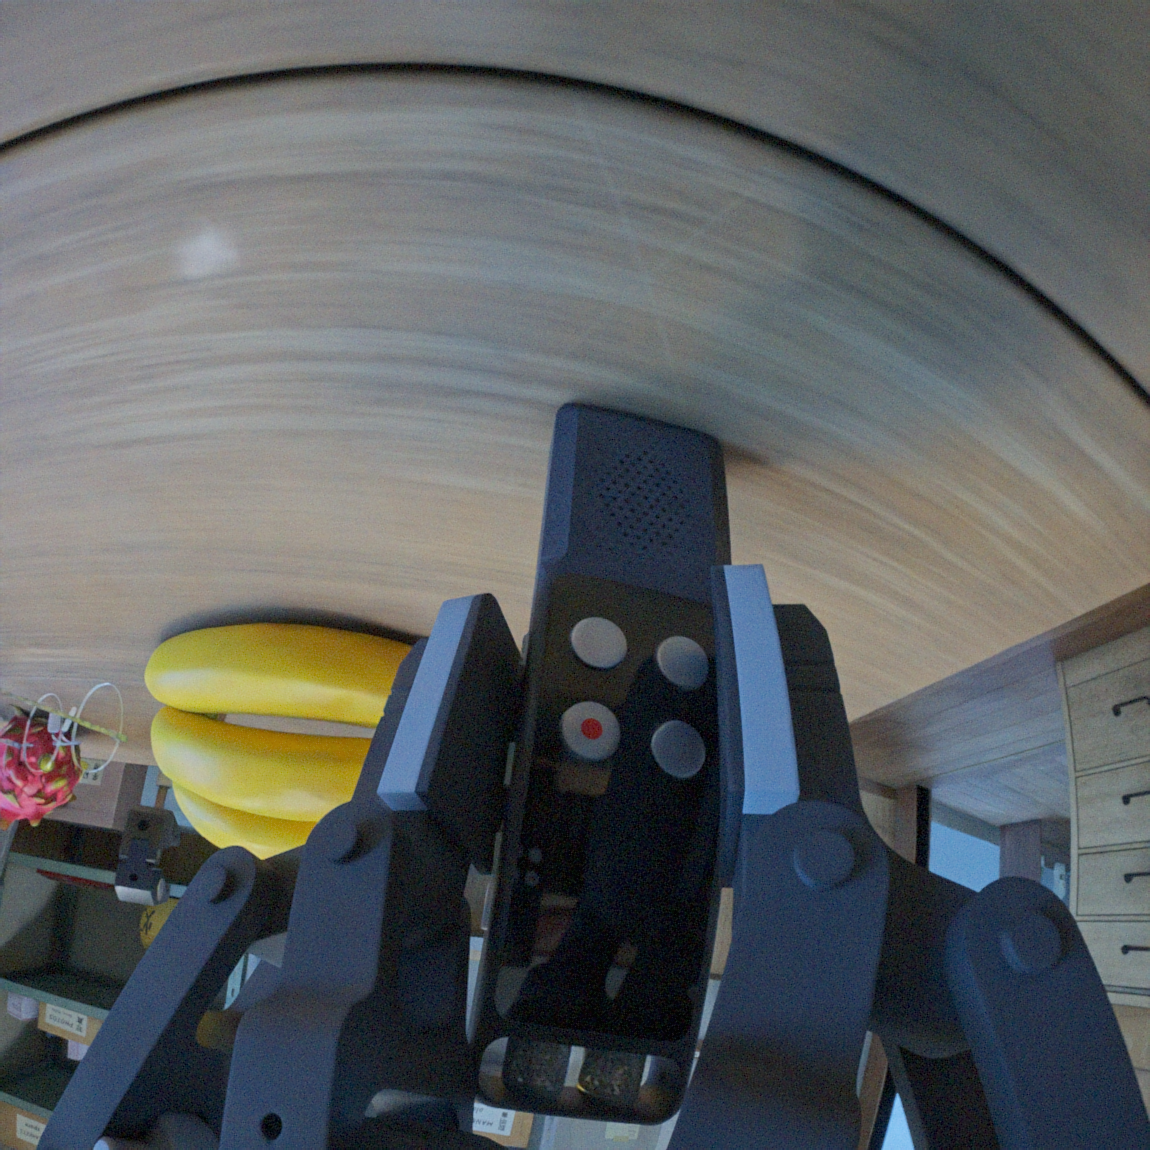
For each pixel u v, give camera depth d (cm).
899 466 6.5
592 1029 7.1
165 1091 6.4
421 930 6.8
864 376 5.1
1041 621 8.0
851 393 5.5
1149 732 51.1
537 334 6.5
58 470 10.3
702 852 7.1
